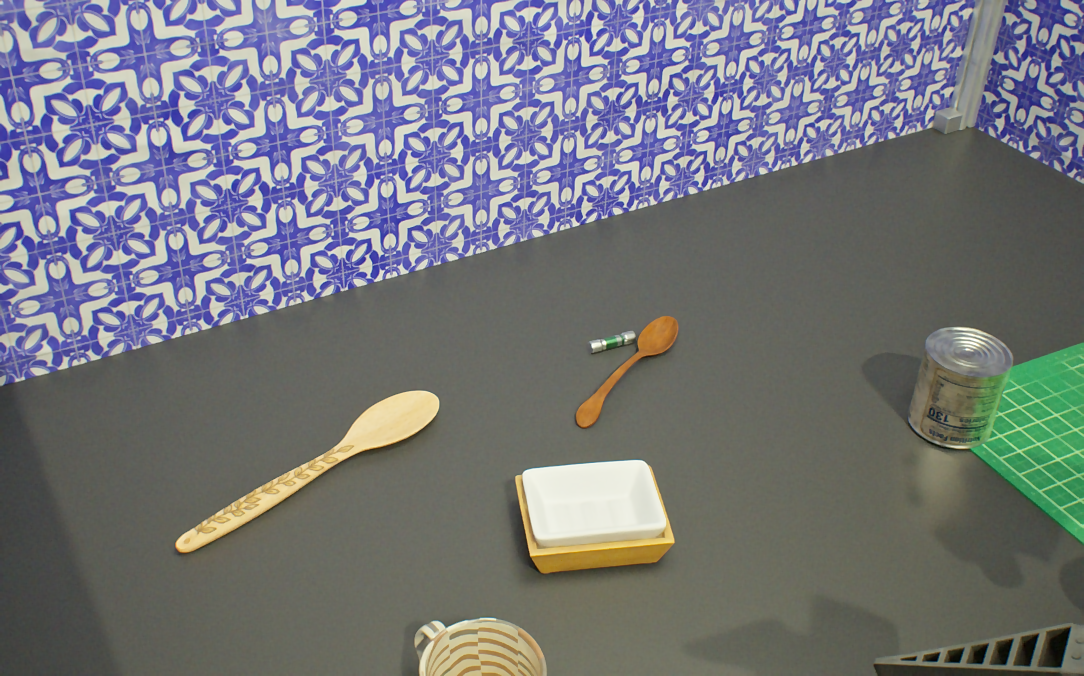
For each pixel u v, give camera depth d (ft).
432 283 4.605
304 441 3.839
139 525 3.516
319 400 4.009
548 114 4.617
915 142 5.707
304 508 3.592
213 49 3.805
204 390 4.036
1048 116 5.479
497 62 4.376
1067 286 4.709
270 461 3.757
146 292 4.126
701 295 4.587
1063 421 4.010
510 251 4.809
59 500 3.591
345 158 4.256
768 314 4.495
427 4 4.110
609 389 3.999
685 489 3.704
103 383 4.052
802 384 4.152
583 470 3.533
